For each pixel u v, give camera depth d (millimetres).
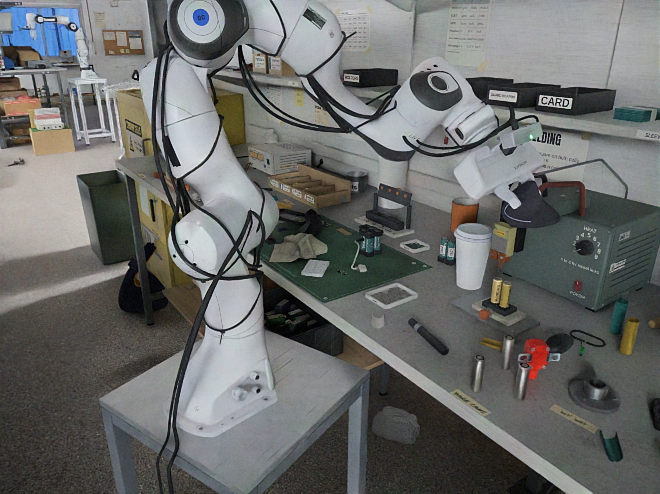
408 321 1101
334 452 1992
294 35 847
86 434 2082
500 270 1323
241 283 910
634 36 1228
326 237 1571
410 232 1602
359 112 978
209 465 863
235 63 2902
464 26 1608
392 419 2078
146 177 2222
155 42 11536
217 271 854
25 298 3139
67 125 7080
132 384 1061
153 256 3201
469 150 985
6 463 1942
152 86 832
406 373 987
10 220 4430
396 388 2348
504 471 1906
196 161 852
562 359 992
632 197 1282
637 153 1250
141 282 2752
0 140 7069
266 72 2246
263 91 2653
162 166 2402
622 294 1188
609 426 824
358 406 1111
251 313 955
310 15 843
